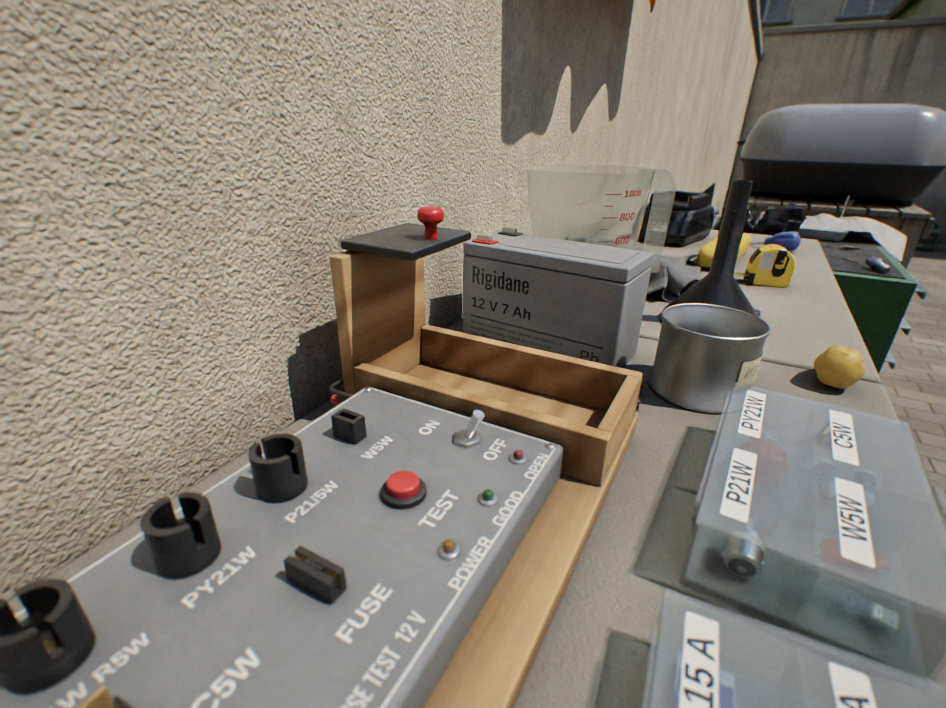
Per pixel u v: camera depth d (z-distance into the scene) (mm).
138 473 256
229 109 256
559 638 200
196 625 159
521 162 584
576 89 691
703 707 148
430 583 175
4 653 131
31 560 221
